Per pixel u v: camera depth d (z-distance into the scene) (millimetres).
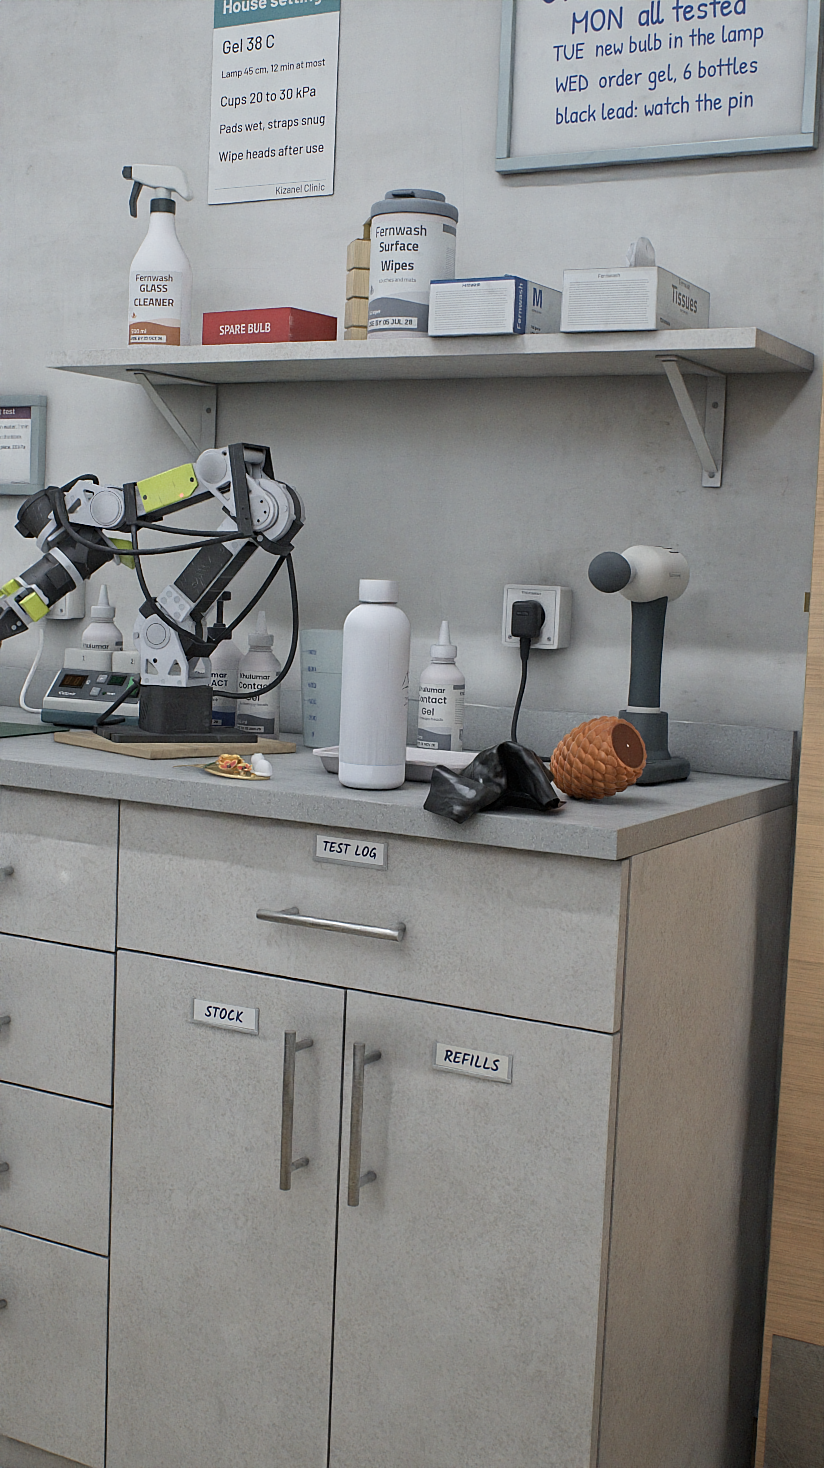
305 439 2444
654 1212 1805
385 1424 1820
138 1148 1959
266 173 2446
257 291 2468
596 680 2251
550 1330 1720
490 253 2289
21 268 2674
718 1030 1939
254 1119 1879
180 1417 1953
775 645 2134
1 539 2724
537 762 1706
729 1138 2006
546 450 2267
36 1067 2025
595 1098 1682
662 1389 1874
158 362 2287
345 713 1848
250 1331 1898
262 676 2284
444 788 1707
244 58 2453
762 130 2095
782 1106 2001
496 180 2278
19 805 2014
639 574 2002
